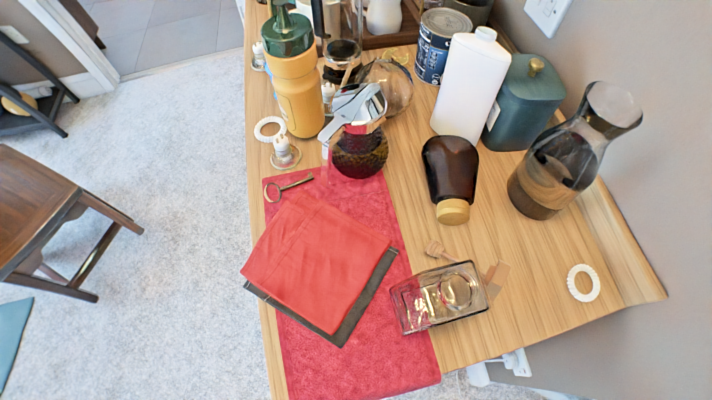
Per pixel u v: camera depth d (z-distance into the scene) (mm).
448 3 555
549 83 418
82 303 1238
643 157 351
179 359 1148
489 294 376
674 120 306
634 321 399
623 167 384
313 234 438
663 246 343
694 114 288
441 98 484
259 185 489
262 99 572
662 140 323
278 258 425
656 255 354
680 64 291
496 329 389
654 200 346
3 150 1074
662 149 325
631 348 409
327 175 421
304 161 508
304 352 376
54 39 1507
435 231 453
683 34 284
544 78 423
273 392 356
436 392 1104
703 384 328
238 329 1214
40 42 1504
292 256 425
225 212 1453
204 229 1414
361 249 429
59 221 975
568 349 556
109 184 1527
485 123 500
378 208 466
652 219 352
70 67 1658
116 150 1631
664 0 294
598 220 427
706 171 287
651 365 382
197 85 1849
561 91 411
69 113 1779
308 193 477
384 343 381
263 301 408
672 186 321
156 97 1815
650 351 380
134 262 1333
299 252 427
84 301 1242
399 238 445
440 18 515
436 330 391
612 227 401
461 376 1128
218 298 1270
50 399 1068
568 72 448
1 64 1558
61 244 1367
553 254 434
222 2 2298
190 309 1245
